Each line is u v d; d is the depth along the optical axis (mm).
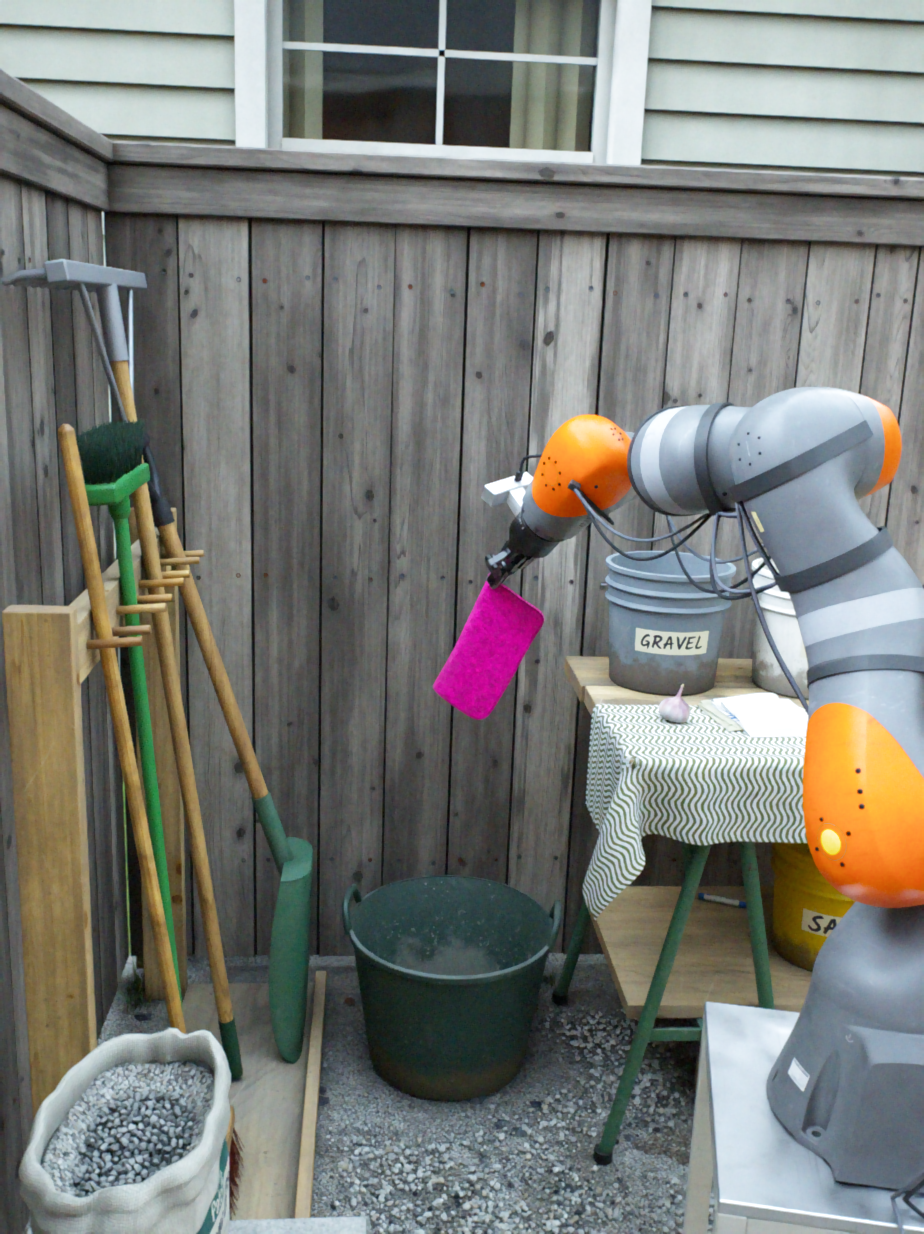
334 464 2457
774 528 1272
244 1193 2036
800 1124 1296
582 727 2639
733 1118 1330
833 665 1249
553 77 3956
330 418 2433
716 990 2194
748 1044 1469
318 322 2384
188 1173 1303
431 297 2388
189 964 2775
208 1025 2508
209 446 2430
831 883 1228
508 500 1784
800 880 2236
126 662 2532
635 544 2544
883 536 1254
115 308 1953
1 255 1690
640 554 2426
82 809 1640
